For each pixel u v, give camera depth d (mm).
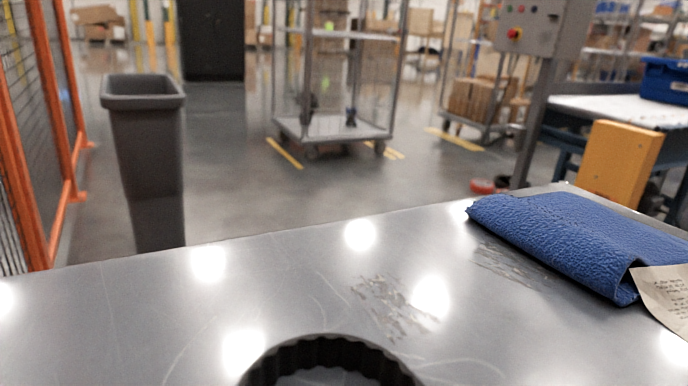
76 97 2951
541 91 1757
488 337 233
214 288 255
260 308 241
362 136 3241
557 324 248
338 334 199
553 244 300
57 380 185
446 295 267
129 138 1445
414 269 292
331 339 196
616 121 1563
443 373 206
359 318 240
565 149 1771
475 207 369
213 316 232
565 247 293
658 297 272
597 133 1542
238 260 286
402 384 182
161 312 231
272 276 272
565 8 1447
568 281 292
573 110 1710
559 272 302
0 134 1152
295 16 13442
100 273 260
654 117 1594
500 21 1695
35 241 1325
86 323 219
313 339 195
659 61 1964
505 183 2967
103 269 264
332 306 248
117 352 202
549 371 212
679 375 216
